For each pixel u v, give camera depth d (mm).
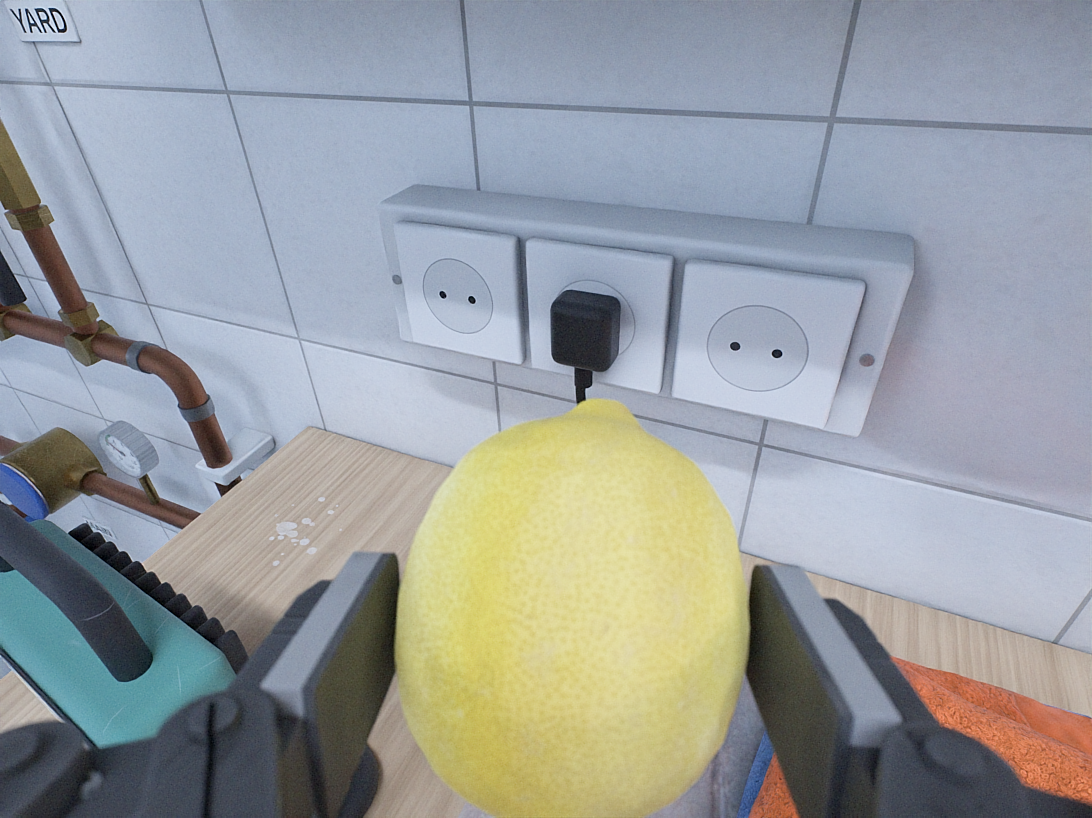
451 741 91
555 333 353
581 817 89
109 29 472
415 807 349
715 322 334
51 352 802
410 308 422
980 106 282
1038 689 386
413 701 98
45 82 534
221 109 468
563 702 84
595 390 462
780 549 469
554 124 368
